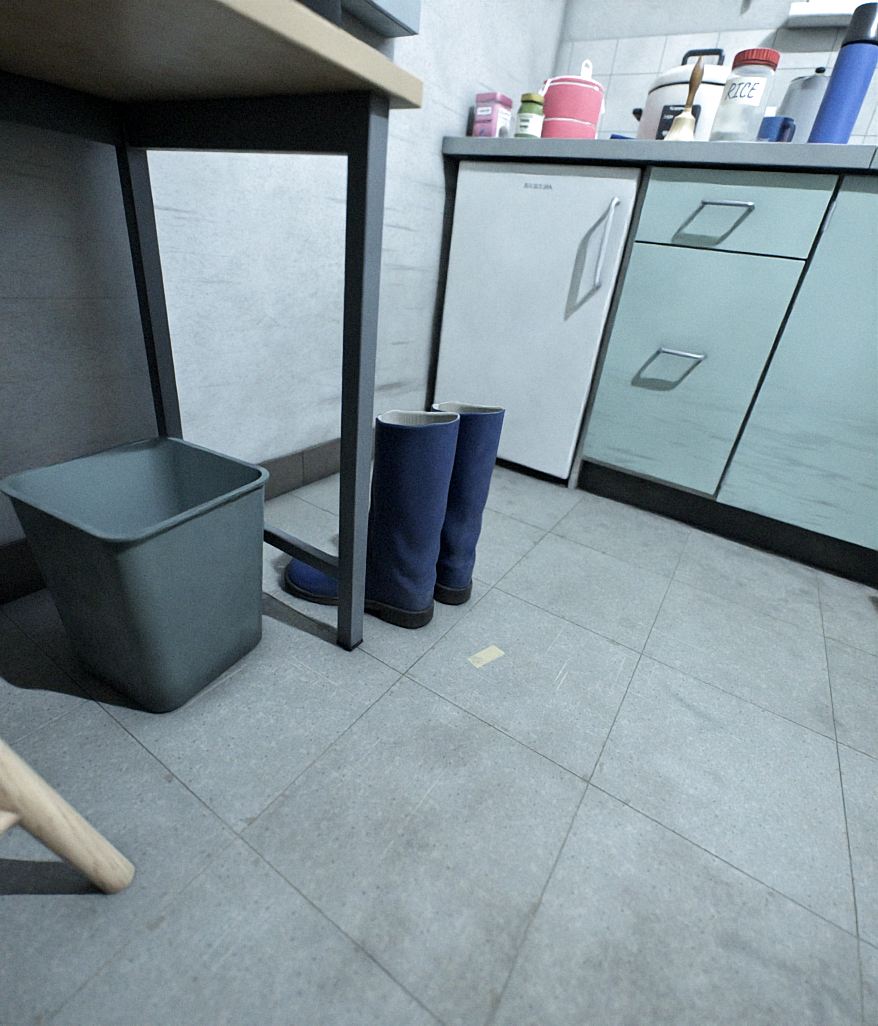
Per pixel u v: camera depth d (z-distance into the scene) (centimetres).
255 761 60.9
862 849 59.8
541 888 52.1
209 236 88.1
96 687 67.4
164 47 42.3
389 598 84.9
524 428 148.1
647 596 103.4
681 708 76.9
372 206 52.0
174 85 54.2
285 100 52.8
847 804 65.1
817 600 109.7
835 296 100.9
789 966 48.2
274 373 110.4
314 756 62.5
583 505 139.8
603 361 131.6
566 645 87.0
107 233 74.9
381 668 77.2
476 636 86.3
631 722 73.4
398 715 69.7
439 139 129.7
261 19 35.2
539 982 45.0
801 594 111.2
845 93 98.2
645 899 52.3
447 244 147.9
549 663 82.5
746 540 131.4
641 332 122.5
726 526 132.9
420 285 143.7
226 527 62.6
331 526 113.3
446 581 91.5
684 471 128.1
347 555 71.7
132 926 45.0
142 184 71.1
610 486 146.4
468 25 124.5
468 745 66.7
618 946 48.2
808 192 97.9
